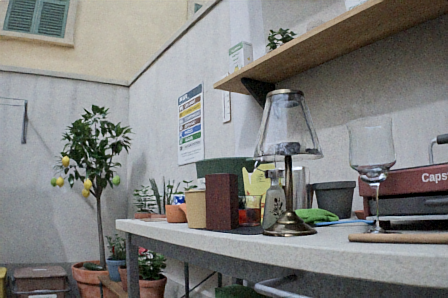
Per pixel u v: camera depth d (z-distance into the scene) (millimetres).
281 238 495
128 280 1104
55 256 2441
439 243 304
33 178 2436
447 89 721
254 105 1410
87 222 2633
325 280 420
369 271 322
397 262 295
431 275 262
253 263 553
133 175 2729
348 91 1000
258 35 1408
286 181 564
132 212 2712
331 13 1061
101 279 1891
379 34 860
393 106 861
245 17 1497
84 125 2449
